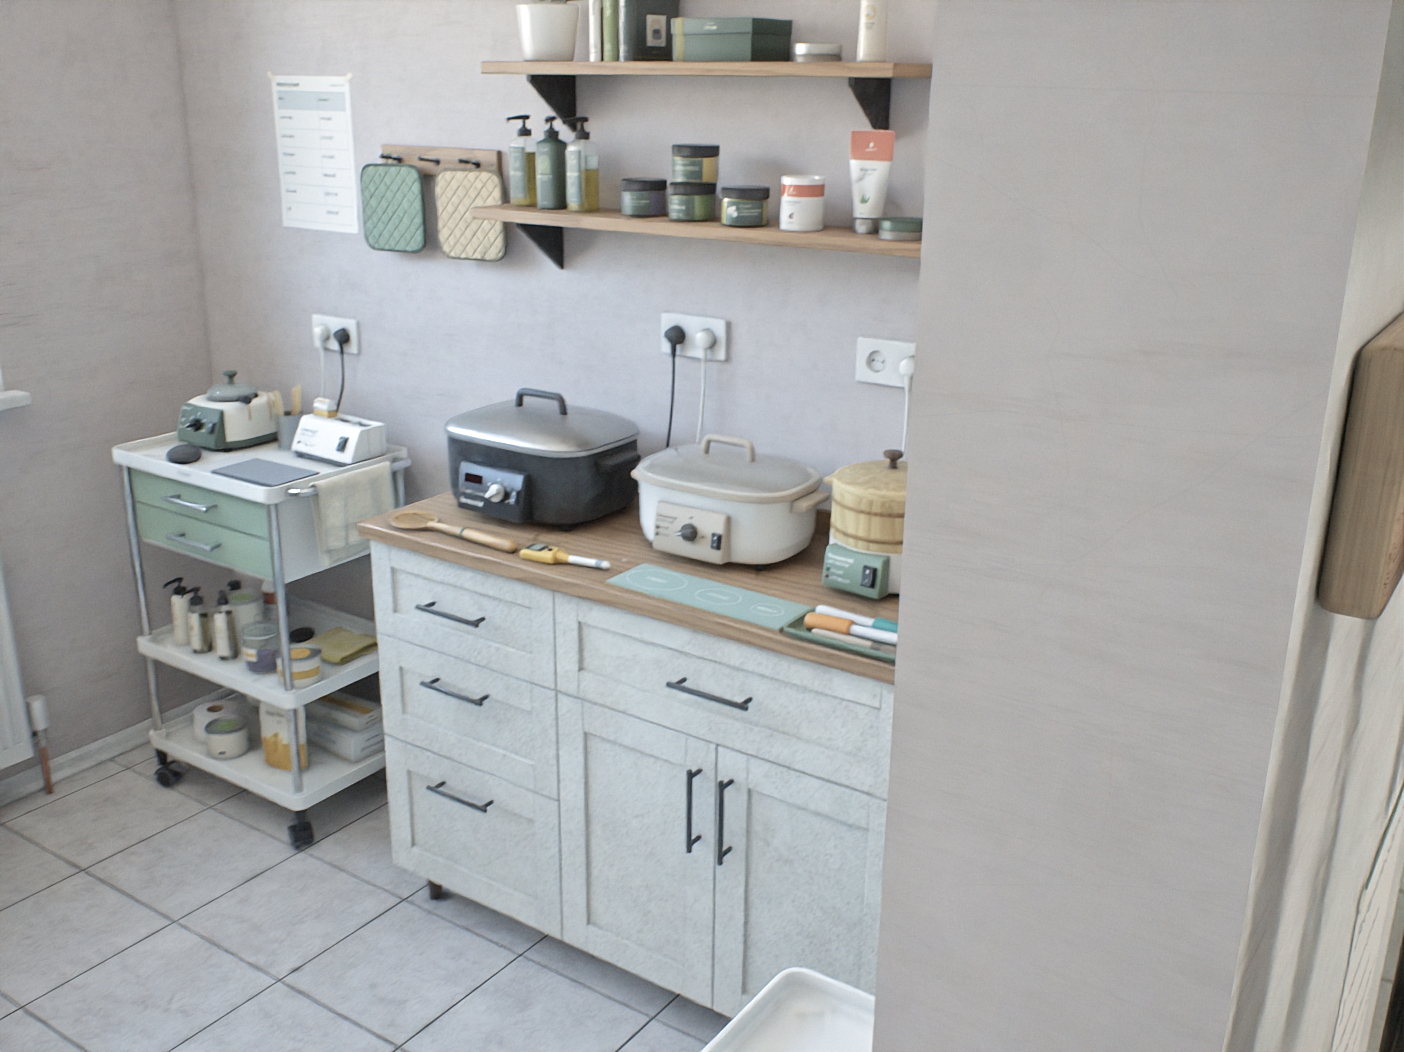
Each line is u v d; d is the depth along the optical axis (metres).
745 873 2.246
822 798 2.110
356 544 2.912
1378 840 0.688
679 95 2.468
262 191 3.192
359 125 2.954
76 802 3.217
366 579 3.343
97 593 3.330
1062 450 0.332
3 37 2.893
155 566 3.454
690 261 2.548
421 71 2.811
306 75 3.008
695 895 2.323
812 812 2.137
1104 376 0.321
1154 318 0.311
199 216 3.351
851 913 2.145
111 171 3.154
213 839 3.068
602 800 2.405
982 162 0.325
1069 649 0.345
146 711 3.514
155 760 3.418
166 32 3.203
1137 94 0.301
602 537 2.485
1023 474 0.339
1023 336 0.330
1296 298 0.293
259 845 3.047
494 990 2.572
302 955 2.667
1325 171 0.283
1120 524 0.328
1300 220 0.288
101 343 3.214
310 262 3.160
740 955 2.298
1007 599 0.351
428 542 2.453
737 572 2.316
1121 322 0.316
